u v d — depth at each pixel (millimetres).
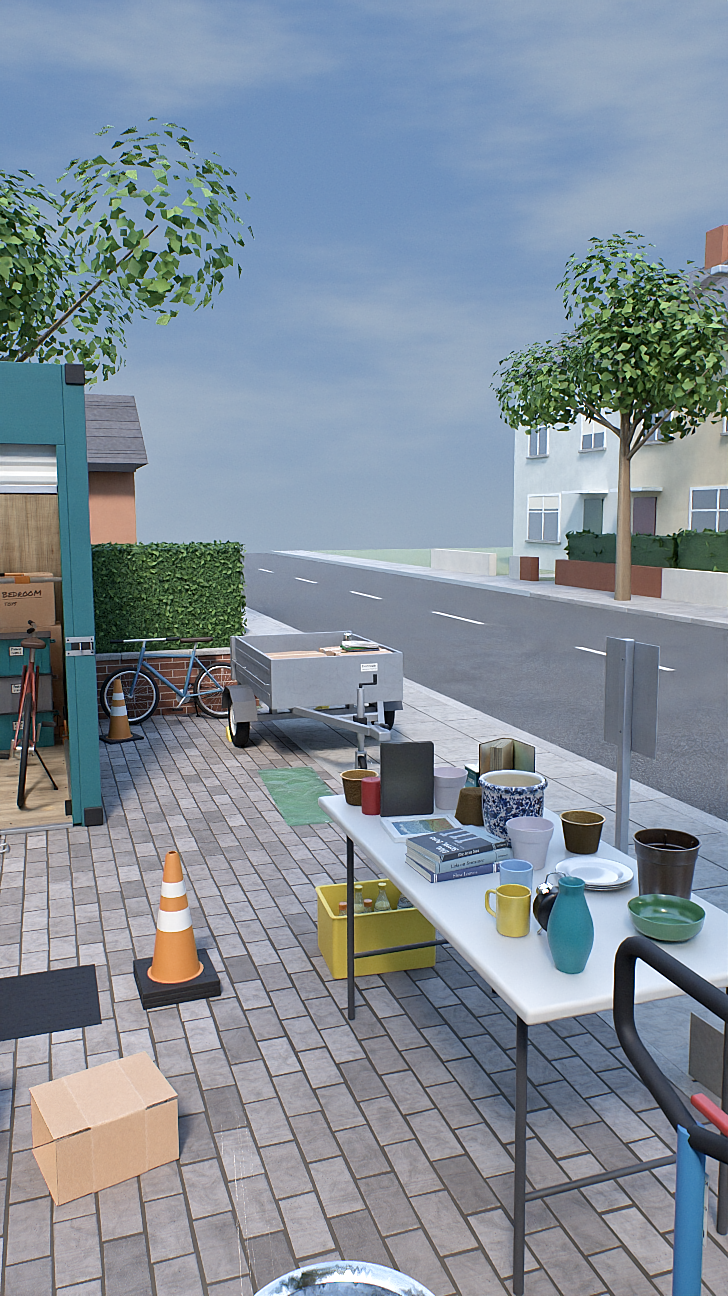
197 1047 3056
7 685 6784
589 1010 1888
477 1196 2387
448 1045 3061
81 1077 2591
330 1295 1068
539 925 2224
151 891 4318
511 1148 2568
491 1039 3094
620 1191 2405
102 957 3677
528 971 2002
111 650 8036
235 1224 2300
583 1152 2553
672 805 5553
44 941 3817
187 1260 2189
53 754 6707
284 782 6050
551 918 1995
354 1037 3107
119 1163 2433
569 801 5635
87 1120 2408
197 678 7888
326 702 6473
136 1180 2452
